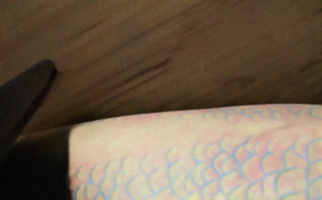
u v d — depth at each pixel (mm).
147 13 124
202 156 107
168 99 133
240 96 131
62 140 119
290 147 104
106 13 125
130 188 108
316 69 127
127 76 132
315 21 122
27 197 114
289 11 121
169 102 134
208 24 124
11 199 115
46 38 129
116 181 109
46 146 119
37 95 109
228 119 112
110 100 135
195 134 110
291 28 123
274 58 126
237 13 122
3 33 129
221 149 107
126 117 121
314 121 108
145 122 116
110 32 127
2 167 120
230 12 122
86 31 127
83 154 114
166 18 124
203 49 127
